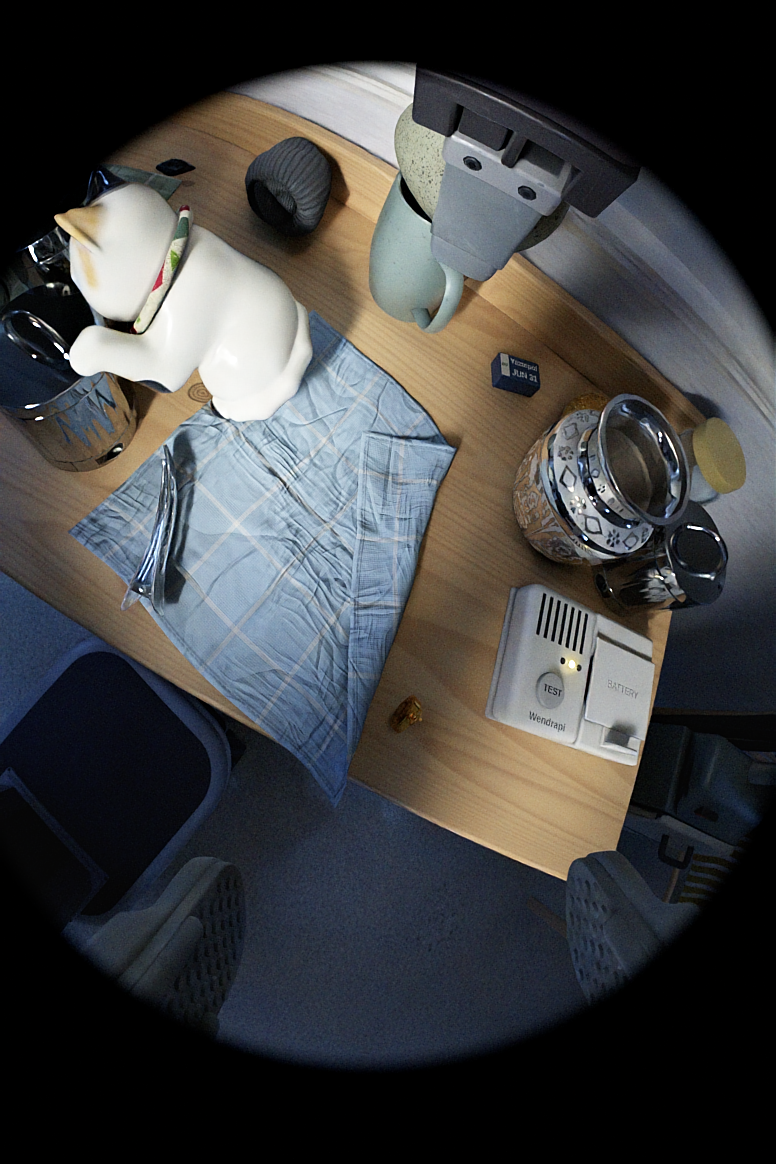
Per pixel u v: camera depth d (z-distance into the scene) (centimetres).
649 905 6.0
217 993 7.2
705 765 51.0
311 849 97.1
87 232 15.9
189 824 70.4
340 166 33.7
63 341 19.2
